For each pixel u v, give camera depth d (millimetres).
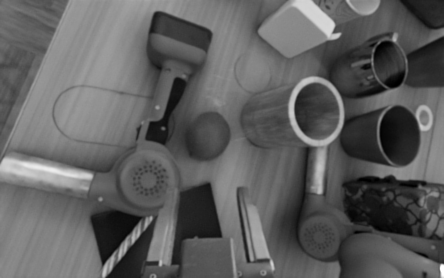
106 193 350
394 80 518
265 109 413
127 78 415
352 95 527
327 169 500
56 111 379
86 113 392
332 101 401
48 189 341
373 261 359
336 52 569
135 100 418
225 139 407
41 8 1061
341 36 576
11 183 337
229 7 483
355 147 523
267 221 492
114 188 353
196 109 453
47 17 1067
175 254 420
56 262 371
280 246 500
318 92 410
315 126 433
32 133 367
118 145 406
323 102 416
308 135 432
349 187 536
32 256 361
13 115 1013
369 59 471
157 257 205
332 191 549
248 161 483
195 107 452
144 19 428
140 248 402
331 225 434
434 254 393
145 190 332
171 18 374
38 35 1053
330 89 389
